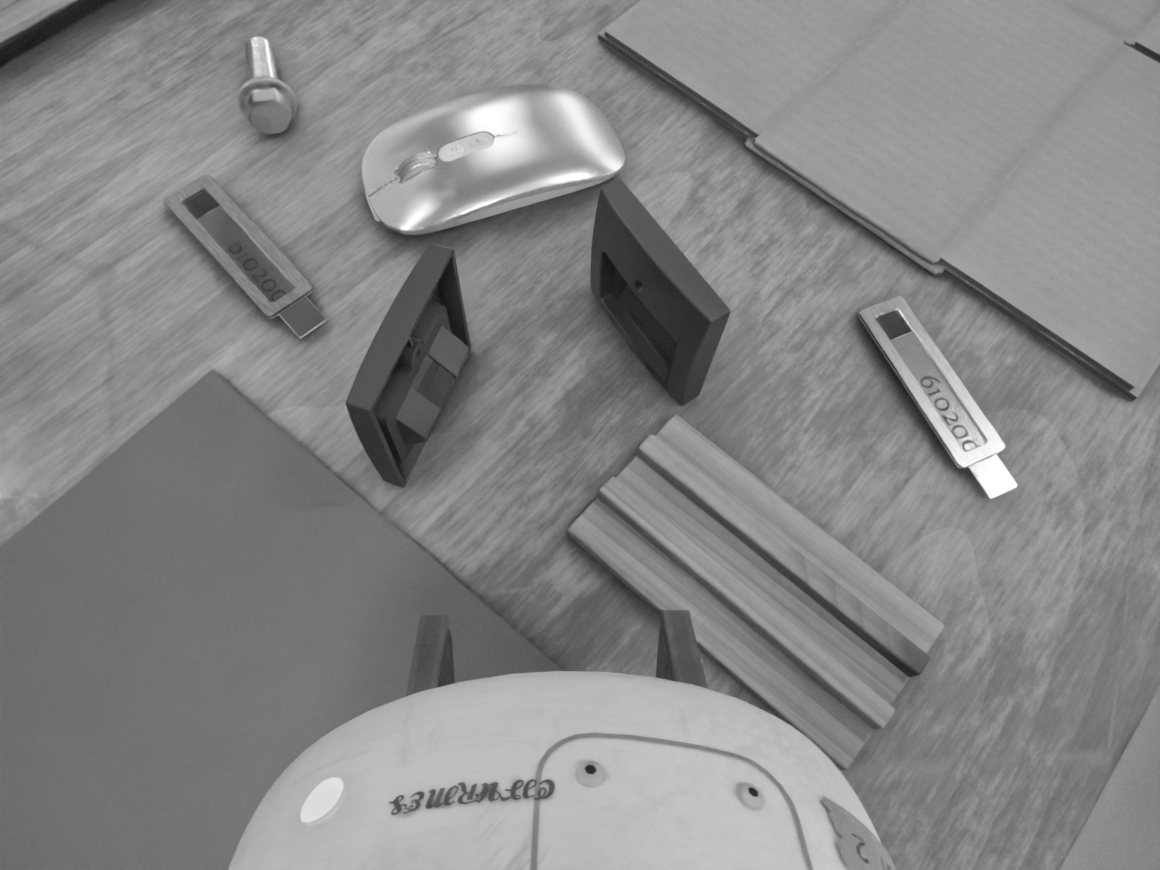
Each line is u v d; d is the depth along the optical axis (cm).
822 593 28.0
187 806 25.2
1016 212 36.0
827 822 8.3
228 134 36.1
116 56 37.5
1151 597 30.1
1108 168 37.3
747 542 29.1
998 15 40.9
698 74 38.1
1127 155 37.7
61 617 27.2
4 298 32.3
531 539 29.6
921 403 32.1
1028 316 33.9
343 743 8.9
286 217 34.5
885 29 40.0
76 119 35.9
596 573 29.3
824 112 37.6
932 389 32.5
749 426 31.9
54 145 35.3
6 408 30.5
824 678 26.9
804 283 34.7
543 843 7.2
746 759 8.4
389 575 28.4
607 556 28.9
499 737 8.3
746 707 9.5
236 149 35.8
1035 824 26.8
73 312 32.2
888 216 35.5
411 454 30.4
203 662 26.9
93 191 34.5
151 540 28.4
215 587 27.9
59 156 35.1
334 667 27.1
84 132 35.7
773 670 27.7
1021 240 35.4
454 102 34.8
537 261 34.4
